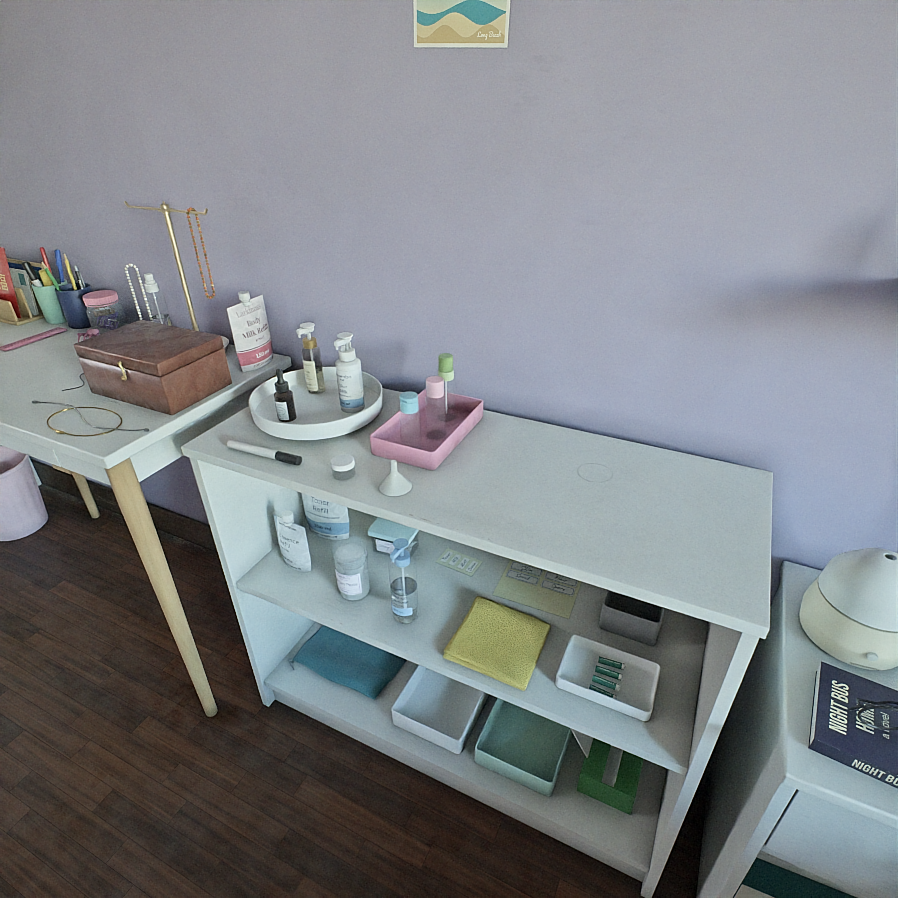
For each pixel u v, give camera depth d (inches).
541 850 42.85
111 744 50.21
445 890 40.76
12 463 75.48
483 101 33.13
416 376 44.89
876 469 33.34
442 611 42.22
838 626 30.38
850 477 34.20
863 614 29.34
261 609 48.76
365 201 39.53
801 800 27.44
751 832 30.34
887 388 31.12
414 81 34.28
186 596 64.99
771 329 32.23
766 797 29.21
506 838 43.57
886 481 33.42
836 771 26.17
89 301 52.40
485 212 36.21
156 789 46.91
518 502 32.59
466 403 41.20
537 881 41.17
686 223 31.56
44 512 76.18
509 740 46.36
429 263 39.66
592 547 29.30
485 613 41.09
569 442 38.11
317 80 36.89
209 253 48.27
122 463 37.62
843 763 26.42
